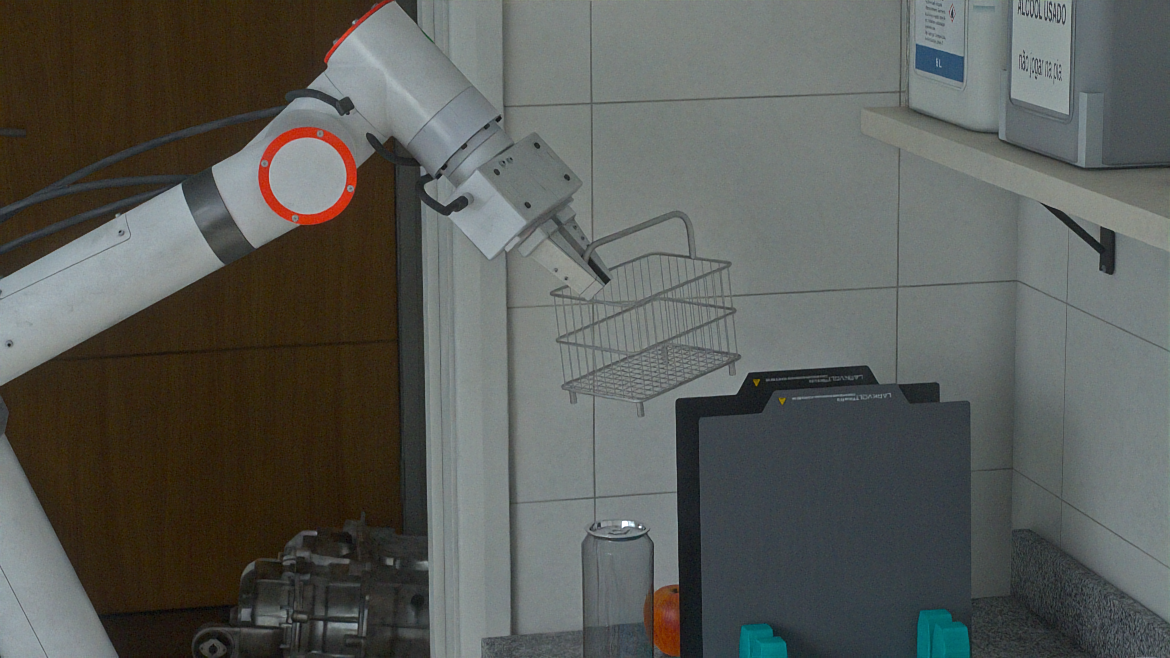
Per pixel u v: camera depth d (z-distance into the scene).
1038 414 2.862
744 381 2.602
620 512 2.847
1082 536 2.769
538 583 2.841
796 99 2.806
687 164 2.793
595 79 2.754
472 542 2.804
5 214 2.307
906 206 2.855
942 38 2.577
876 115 2.663
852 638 2.574
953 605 2.593
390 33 2.354
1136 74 2.275
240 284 5.727
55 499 5.723
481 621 2.821
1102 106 2.275
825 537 2.555
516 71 2.734
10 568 2.436
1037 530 2.882
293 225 2.286
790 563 2.550
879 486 2.561
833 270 2.850
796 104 2.807
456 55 2.706
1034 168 2.302
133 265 2.260
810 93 2.808
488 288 2.755
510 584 2.820
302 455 5.826
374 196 5.756
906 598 2.581
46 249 5.622
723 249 2.819
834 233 2.843
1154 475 2.597
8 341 2.260
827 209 2.836
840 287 2.856
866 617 2.574
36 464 5.700
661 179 2.789
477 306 2.756
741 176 2.808
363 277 5.784
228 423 5.777
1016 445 2.925
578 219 2.777
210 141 5.656
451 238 2.751
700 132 2.789
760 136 2.805
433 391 2.822
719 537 2.531
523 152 2.391
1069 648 2.731
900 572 2.576
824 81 2.809
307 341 5.782
